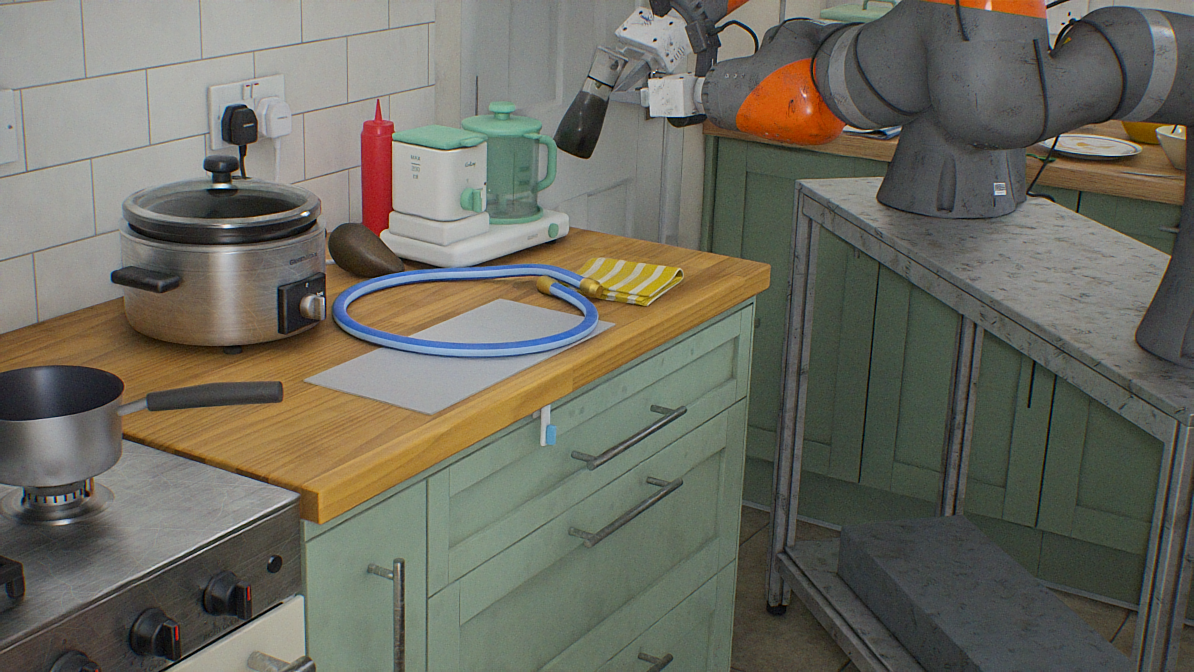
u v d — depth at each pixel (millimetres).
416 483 1770
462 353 1956
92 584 1401
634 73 2485
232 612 1505
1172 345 2125
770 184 3509
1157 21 1950
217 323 1925
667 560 2373
